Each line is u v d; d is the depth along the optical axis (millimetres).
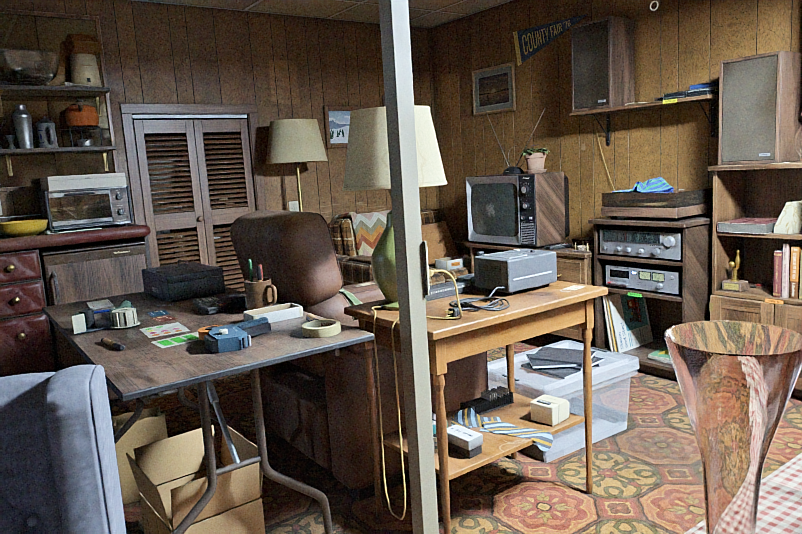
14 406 1021
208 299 2106
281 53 4276
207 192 4078
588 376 2116
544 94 4156
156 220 3909
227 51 4061
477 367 2466
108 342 1636
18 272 3053
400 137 1546
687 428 2655
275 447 2719
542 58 4128
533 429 2066
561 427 2077
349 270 4069
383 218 4491
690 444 2510
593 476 2307
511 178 3834
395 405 2247
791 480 782
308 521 2127
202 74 3982
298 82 4367
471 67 4670
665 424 2707
